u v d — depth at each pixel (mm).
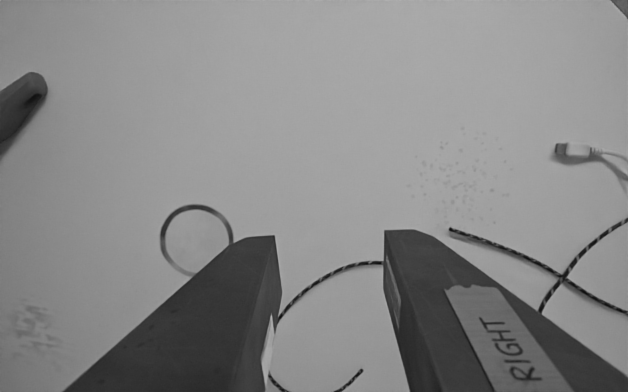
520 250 266
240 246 105
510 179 260
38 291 292
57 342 296
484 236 266
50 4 263
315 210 271
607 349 272
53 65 268
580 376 57
